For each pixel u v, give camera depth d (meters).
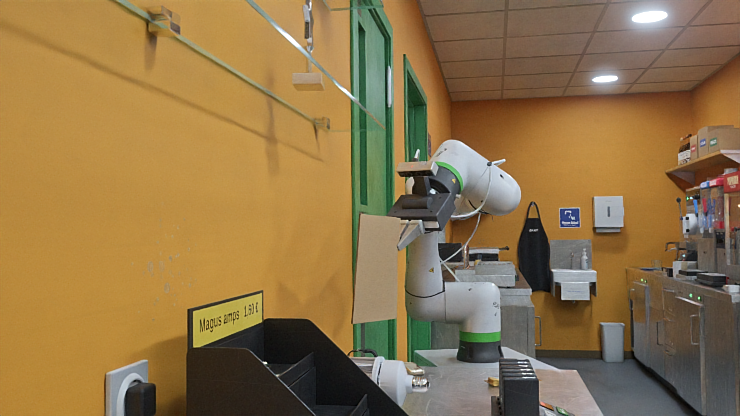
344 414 1.011
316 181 1.699
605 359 6.620
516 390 1.051
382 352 2.704
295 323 1.082
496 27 4.615
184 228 0.972
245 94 1.222
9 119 0.625
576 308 6.879
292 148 1.502
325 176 1.791
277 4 1.414
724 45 5.128
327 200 1.808
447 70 5.815
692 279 4.771
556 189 6.954
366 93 2.439
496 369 1.722
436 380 1.601
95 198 0.757
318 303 1.697
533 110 7.022
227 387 0.802
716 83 5.979
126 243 0.819
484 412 1.310
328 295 1.800
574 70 5.849
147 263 0.867
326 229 1.791
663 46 5.136
